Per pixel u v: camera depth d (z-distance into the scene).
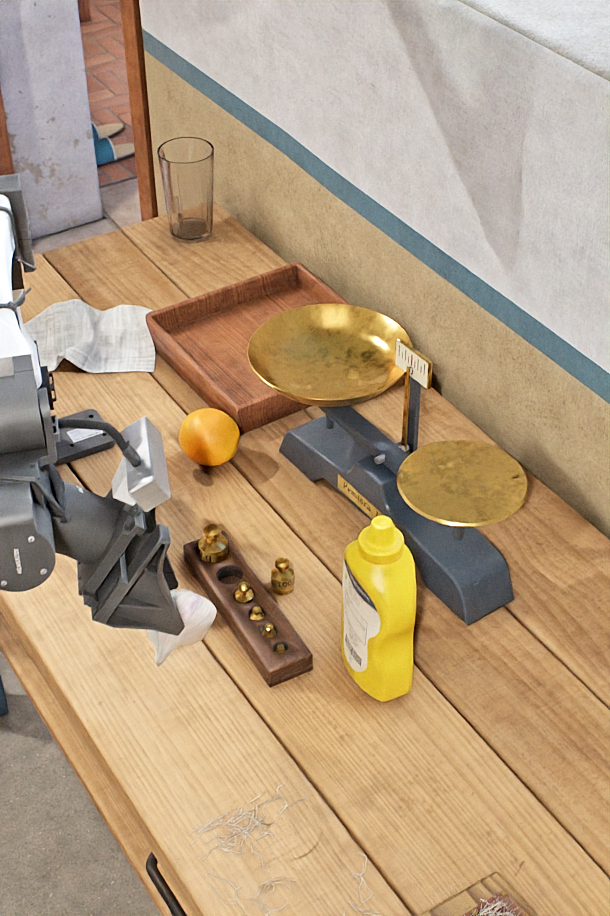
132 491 1.054
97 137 3.825
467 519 1.274
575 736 1.249
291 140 1.788
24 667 2.082
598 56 1.270
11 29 3.103
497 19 1.349
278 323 1.487
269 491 1.513
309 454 1.500
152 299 1.812
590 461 1.466
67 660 1.324
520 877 1.136
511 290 1.480
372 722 1.263
